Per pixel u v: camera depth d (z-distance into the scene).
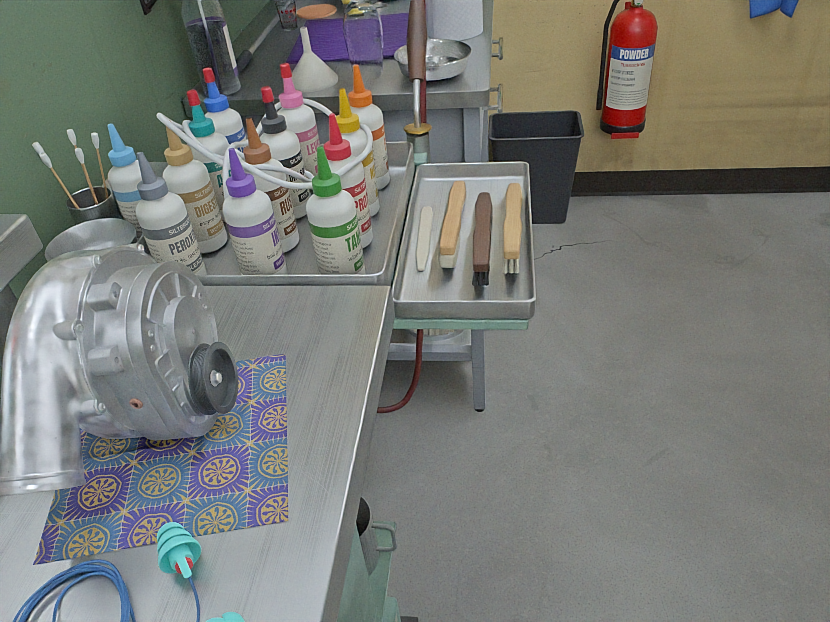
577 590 1.458
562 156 2.341
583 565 1.501
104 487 0.567
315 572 0.494
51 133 0.968
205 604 0.482
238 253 0.789
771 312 2.081
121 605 0.474
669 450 1.719
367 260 0.855
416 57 1.029
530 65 2.382
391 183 1.001
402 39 1.508
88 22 1.053
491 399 1.897
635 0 2.099
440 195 1.003
